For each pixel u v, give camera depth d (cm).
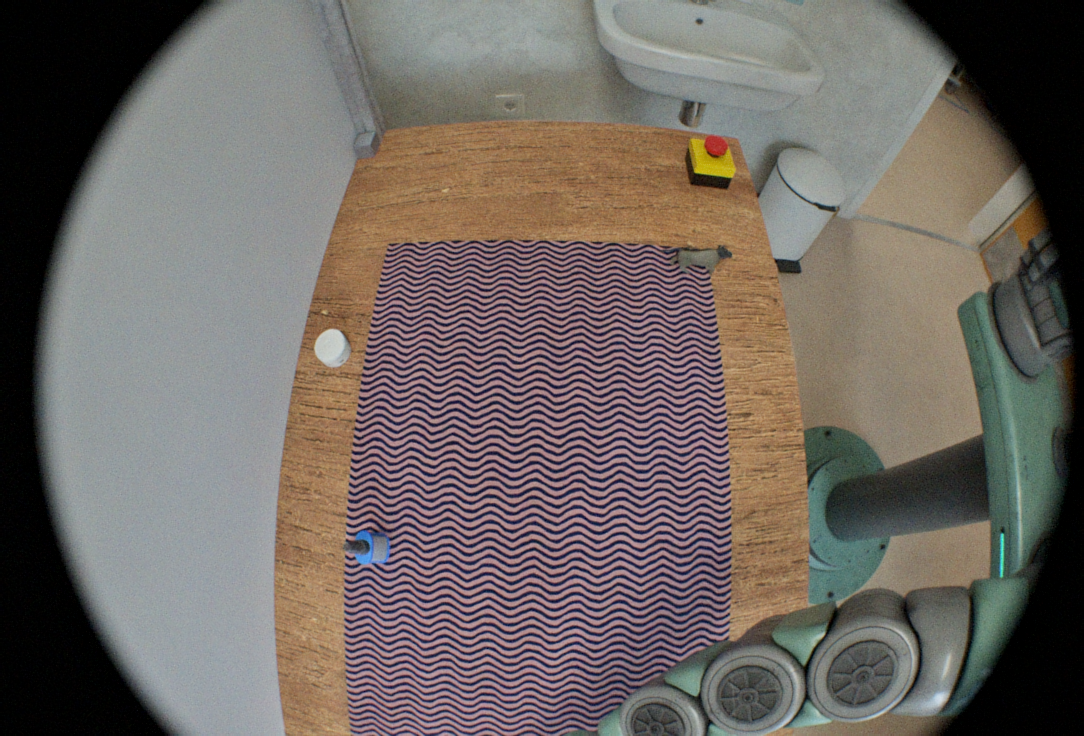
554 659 49.7
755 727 21.9
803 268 149.4
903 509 75.7
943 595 18.8
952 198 171.4
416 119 122.7
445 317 63.8
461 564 53.4
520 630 50.9
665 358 61.9
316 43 49.5
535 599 52.2
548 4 86.3
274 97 44.1
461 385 60.6
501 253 67.1
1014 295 41.9
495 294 64.9
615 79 110.7
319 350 59.3
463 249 67.4
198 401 39.1
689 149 70.6
